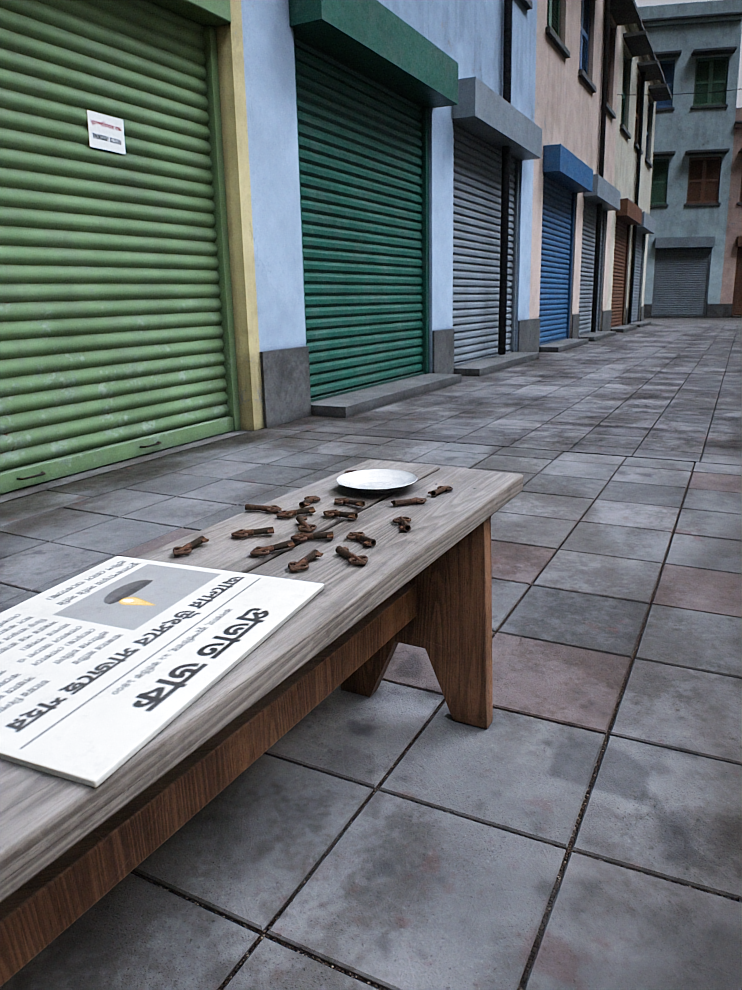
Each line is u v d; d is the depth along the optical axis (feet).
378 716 4.219
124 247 10.889
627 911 2.805
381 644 3.724
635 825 3.280
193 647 2.054
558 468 10.197
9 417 9.477
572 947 2.652
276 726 2.923
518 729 4.062
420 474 4.113
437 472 4.144
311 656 2.213
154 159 11.257
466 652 3.995
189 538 3.077
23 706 1.756
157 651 2.035
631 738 3.950
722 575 6.199
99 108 10.158
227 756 2.649
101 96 10.195
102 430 10.955
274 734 2.916
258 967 2.600
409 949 2.664
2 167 8.969
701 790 3.496
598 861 3.071
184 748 1.727
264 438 12.852
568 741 3.936
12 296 9.273
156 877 3.029
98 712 1.728
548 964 2.584
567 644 5.056
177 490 9.414
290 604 2.333
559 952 2.633
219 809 3.450
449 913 2.824
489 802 3.470
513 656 4.893
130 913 2.840
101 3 9.943
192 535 3.116
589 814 3.364
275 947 2.685
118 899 2.910
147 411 11.703
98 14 9.903
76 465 10.406
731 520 7.705
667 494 8.764
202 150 12.162
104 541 7.451
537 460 10.723
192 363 12.533
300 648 2.151
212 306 12.836
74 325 10.212
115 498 9.088
